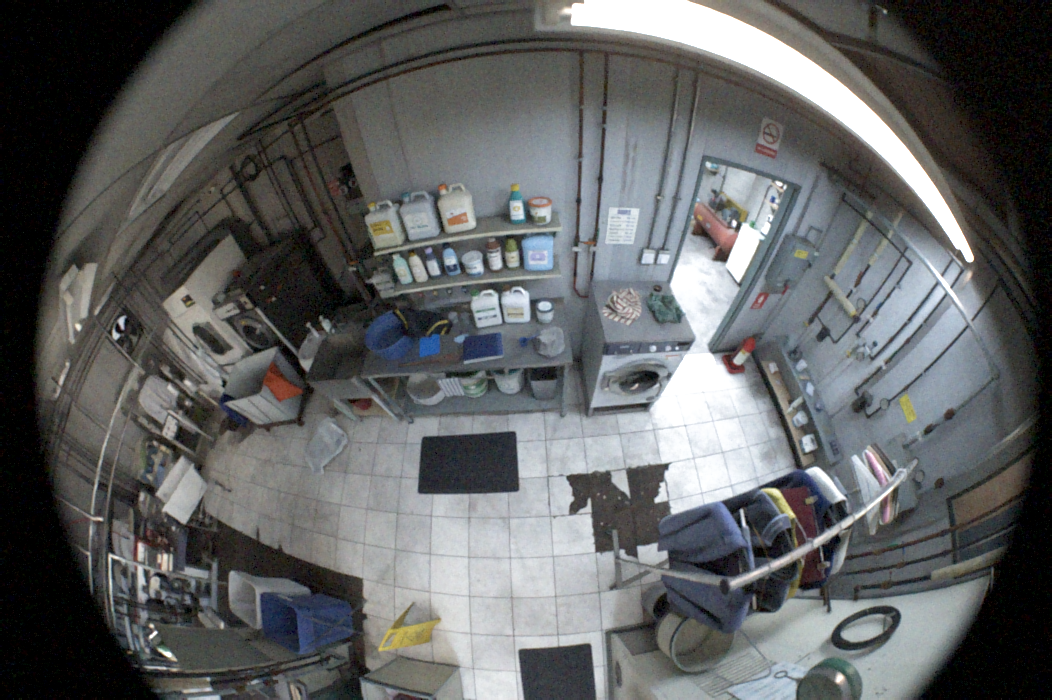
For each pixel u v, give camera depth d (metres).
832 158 0.893
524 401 2.422
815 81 0.131
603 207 1.528
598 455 2.305
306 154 1.769
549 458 2.313
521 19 0.609
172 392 1.543
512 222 1.471
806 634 0.502
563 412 2.452
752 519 0.743
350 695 0.858
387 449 2.383
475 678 1.235
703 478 2.099
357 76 0.703
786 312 2.158
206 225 1.818
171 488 1.147
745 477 2.044
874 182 0.735
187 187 0.750
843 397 1.471
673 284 3.548
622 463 2.250
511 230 1.431
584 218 1.594
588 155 1.253
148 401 1.296
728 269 3.663
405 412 2.396
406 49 0.657
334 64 0.594
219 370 2.356
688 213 1.524
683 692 0.519
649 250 1.753
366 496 2.113
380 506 2.068
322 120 1.533
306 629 0.846
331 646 1.106
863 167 0.773
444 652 1.362
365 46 0.573
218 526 1.638
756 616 0.967
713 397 2.543
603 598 1.626
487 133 1.126
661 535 1.223
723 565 0.710
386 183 1.272
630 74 0.844
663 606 1.523
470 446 2.388
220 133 0.501
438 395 2.345
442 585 1.707
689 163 1.236
